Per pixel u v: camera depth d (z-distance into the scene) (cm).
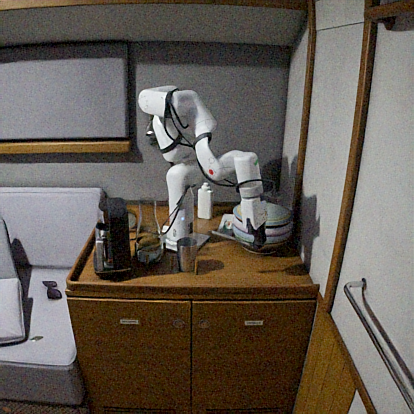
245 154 117.6
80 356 130.1
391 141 75.9
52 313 153.0
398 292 72.1
